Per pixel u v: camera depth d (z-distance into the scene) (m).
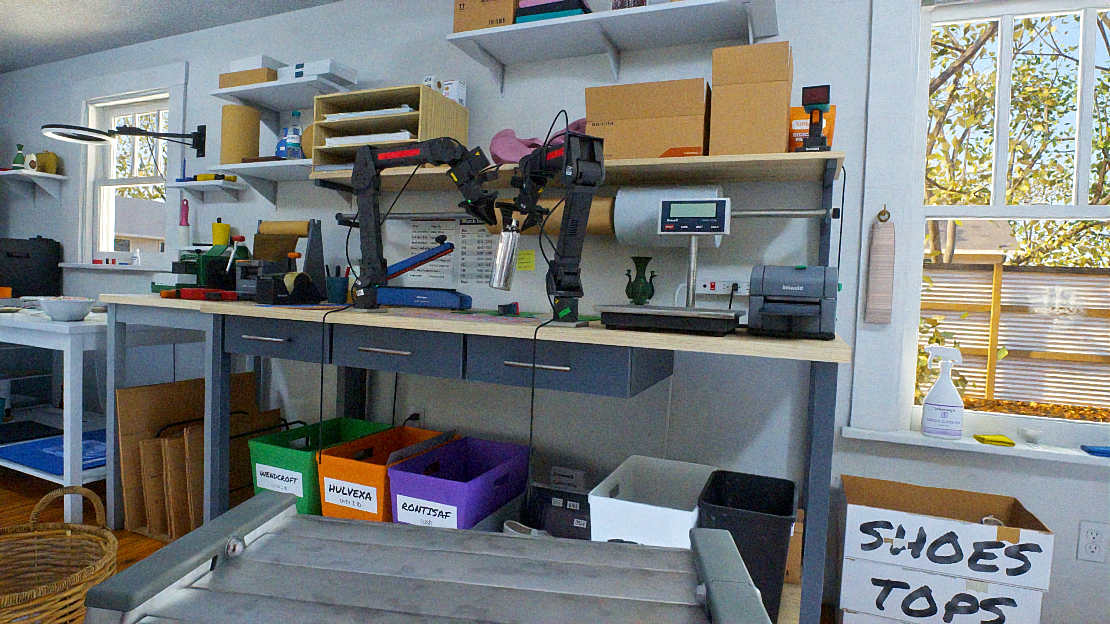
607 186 2.166
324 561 0.463
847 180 1.864
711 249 2.029
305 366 2.732
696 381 2.055
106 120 3.434
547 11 1.967
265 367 2.830
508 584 0.441
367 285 1.713
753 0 1.713
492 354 1.512
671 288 2.083
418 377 2.494
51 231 3.499
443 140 1.687
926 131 1.869
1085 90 1.703
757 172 1.795
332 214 2.657
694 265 1.709
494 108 2.337
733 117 1.673
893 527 1.535
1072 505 1.650
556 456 2.260
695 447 2.060
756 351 1.237
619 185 2.149
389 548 0.492
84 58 3.355
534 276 2.283
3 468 2.799
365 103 2.284
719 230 1.656
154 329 2.459
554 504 1.874
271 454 1.934
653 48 2.093
